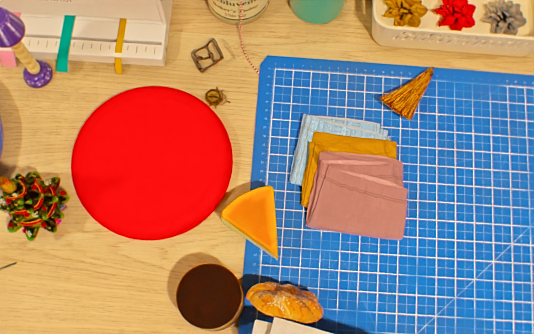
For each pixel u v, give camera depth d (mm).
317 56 970
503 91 955
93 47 945
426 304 872
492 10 974
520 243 895
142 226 877
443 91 954
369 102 948
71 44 946
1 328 861
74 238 895
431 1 992
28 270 882
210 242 895
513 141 934
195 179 896
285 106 946
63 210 899
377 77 959
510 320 866
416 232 898
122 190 891
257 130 935
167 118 919
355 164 898
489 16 970
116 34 951
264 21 985
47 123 939
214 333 862
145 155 904
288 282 878
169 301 873
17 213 820
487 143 933
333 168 887
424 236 896
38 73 940
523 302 873
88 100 949
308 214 894
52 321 864
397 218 884
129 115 920
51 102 948
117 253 890
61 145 930
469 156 928
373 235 883
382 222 882
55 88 954
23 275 880
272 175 918
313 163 894
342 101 948
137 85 956
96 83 956
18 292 874
